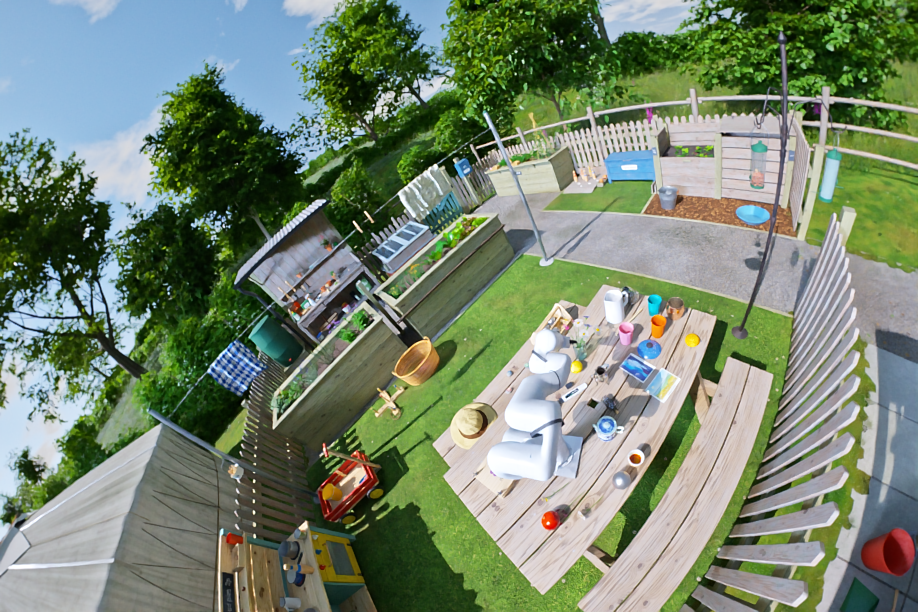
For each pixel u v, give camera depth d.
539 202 4.531
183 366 4.342
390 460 2.282
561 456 0.901
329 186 16.252
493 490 1.001
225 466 3.040
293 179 10.054
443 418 2.343
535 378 0.703
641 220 2.773
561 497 0.881
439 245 3.106
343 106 14.195
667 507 0.802
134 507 1.114
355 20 10.549
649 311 1.179
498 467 0.585
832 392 0.434
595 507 0.789
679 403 0.858
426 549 1.545
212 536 1.669
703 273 1.847
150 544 1.029
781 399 0.940
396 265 4.565
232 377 1.566
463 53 4.567
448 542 1.525
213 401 5.055
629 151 3.365
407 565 1.501
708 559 0.731
